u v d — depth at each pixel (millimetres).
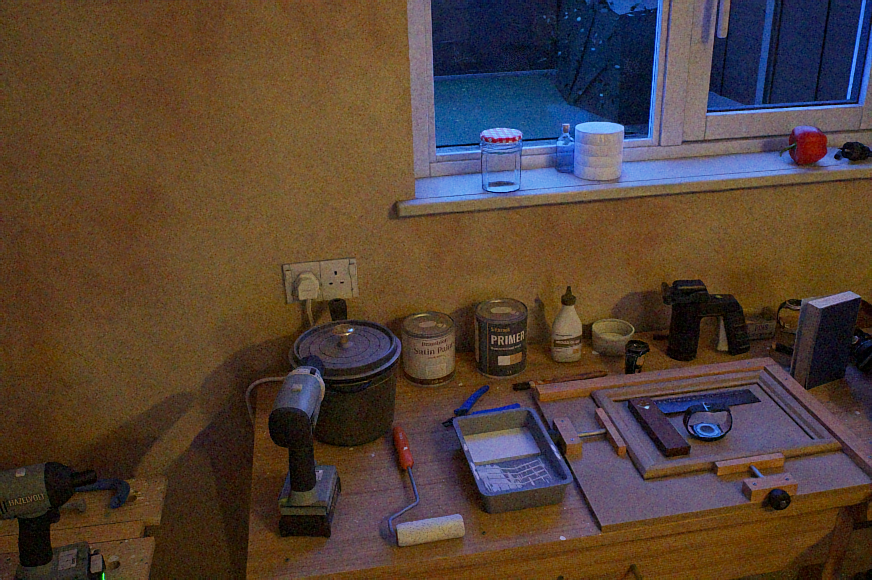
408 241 1614
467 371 1639
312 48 1428
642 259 1719
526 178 1674
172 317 1599
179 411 1690
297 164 1512
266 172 1508
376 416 1392
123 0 1343
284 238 1568
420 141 1675
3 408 1620
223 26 1388
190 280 1572
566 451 1350
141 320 1590
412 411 1512
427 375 1574
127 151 1449
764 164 1716
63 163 1439
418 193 1606
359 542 1195
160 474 1747
